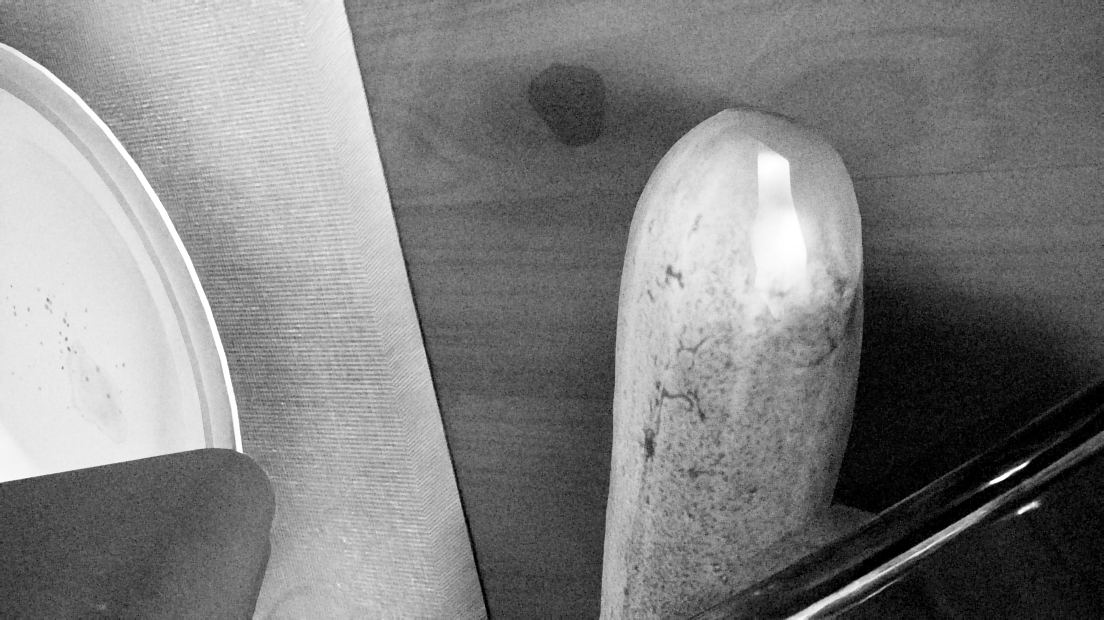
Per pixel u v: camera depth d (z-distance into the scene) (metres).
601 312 0.419
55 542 0.050
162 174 0.499
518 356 0.439
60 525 0.052
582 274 0.419
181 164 0.493
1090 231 0.337
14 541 0.051
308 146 0.459
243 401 0.507
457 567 0.473
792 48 0.365
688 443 0.353
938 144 0.352
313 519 0.504
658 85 0.389
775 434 0.349
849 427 0.369
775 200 0.336
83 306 0.532
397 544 0.485
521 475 0.451
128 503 0.052
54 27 0.510
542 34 0.405
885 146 0.359
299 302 0.480
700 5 0.376
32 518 0.053
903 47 0.350
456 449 0.463
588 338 0.423
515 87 0.414
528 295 0.431
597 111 0.401
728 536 0.360
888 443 0.380
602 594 0.393
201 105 0.480
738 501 0.356
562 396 0.434
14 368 0.566
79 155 0.495
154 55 0.486
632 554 0.372
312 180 0.462
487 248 0.435
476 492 0.463
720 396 0.346
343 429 0.484
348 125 0.448
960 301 0.359
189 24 0.474
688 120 0.387
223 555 0.050
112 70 0.499
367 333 0.467
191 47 0.476
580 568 0.448
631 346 0.358
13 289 0.553
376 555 0.491
